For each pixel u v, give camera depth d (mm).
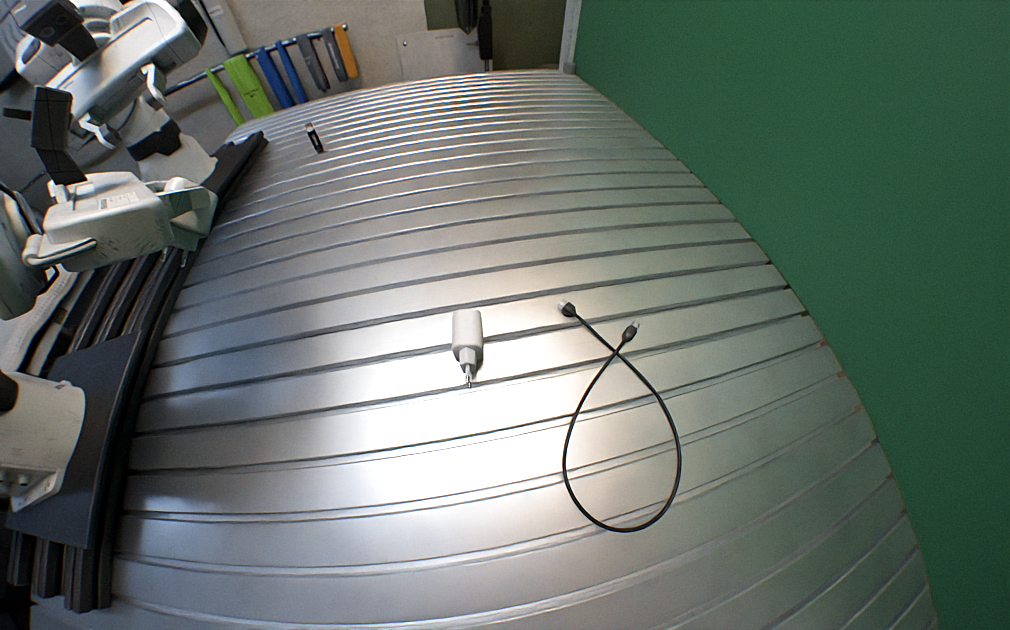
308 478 235
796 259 329
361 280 352
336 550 206
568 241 382
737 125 360
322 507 223
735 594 179
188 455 236
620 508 224
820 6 166
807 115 248
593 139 543
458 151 513
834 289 279
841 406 255
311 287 348
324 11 930
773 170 327
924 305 171
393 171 482
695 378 282
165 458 232
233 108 1108
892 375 213
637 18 467
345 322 320
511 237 387
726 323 316
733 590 186
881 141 175
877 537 181
